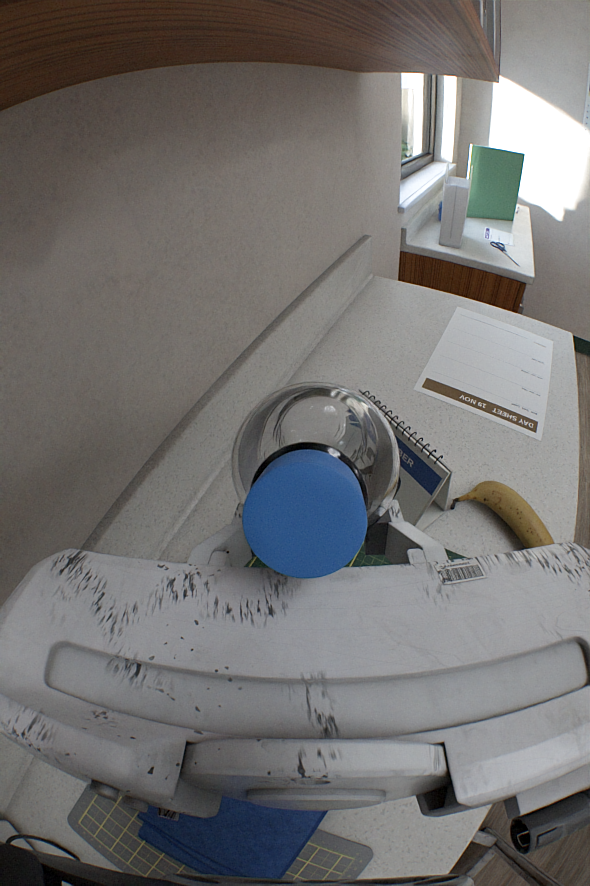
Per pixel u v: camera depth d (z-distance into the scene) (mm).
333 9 101
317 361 594
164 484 376
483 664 67
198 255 330
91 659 66
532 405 504
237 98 266
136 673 65
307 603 87
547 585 84
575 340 1878
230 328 426
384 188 718
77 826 144
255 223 389
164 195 259
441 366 569
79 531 292
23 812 130
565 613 73
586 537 1182
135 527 347
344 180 540
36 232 170
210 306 378
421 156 1258
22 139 123
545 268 1679
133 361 305
